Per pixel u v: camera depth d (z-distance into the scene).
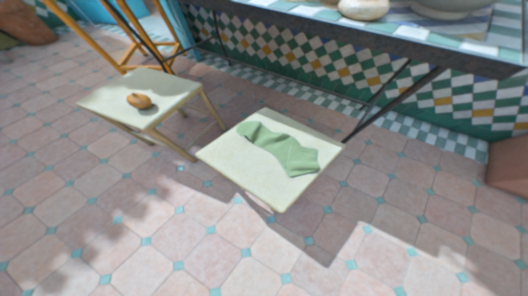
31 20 1.409
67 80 1.291
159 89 0.627
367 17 0.285
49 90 1.228
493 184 0.848
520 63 0.228
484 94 0.813
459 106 0.915
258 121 0.526
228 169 0.455
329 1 0.340
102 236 0.728
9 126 1.046
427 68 0.833
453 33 0.274
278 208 0.403
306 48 1.046
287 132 0.525
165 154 0.951
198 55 1.390
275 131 0.527
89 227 0.747
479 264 0.689
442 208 0.806
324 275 0.664
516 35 0.271
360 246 0.718
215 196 0.826
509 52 0.245
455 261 0.693
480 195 0.842
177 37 1.326
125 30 1.258
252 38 1.175
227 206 0.801
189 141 1.000
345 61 1.000
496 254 0.708
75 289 0.633
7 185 0.846
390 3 0.339
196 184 0.858
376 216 0.784
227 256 0.694
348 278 0.659
